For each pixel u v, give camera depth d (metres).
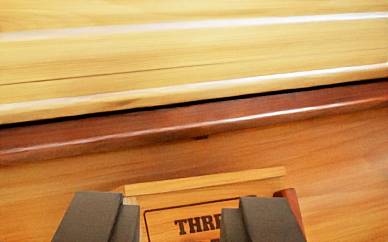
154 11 0.387
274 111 0.678
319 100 0.708
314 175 0.751
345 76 0.702
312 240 0.729
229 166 0.704
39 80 0.464
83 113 0.585
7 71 0.429
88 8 0.359
